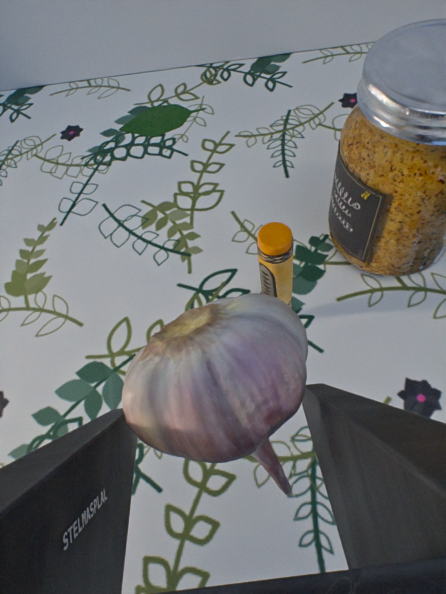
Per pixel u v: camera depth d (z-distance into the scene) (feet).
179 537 0.706
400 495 0.191
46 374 0.898
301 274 0.932
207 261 0.987
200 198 1.092
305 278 0.925
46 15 1.267
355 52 1.311
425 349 0.807
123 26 1.292
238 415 0.323
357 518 0.274
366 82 0.596
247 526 0.700
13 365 0.921
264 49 1.348
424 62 0.591
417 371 0.788
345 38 1.313
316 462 0.734
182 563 0.687
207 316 0.382
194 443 0.328
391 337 0.829
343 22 1.271
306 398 0.414
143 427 0.343
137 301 0.959
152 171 1.171
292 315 0.387
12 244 1.107
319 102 1.216
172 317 0.924
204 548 0.693
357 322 0.855
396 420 0.250
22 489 0.208
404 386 0.778
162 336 0.391
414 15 1.251
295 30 1.294
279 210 1.034
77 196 1.164
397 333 0.831
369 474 0.235
